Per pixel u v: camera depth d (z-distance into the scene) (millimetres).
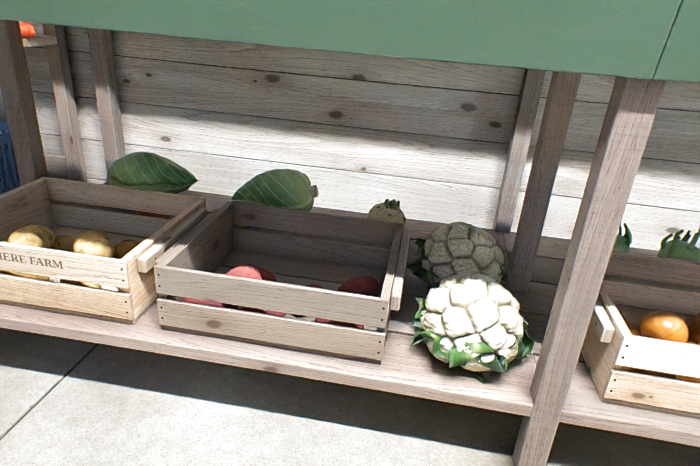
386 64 1265
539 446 775
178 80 1368
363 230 1038
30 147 1110
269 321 805
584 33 530
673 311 999
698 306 987
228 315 814
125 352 1008
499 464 825
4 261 844
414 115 1303
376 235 1038
